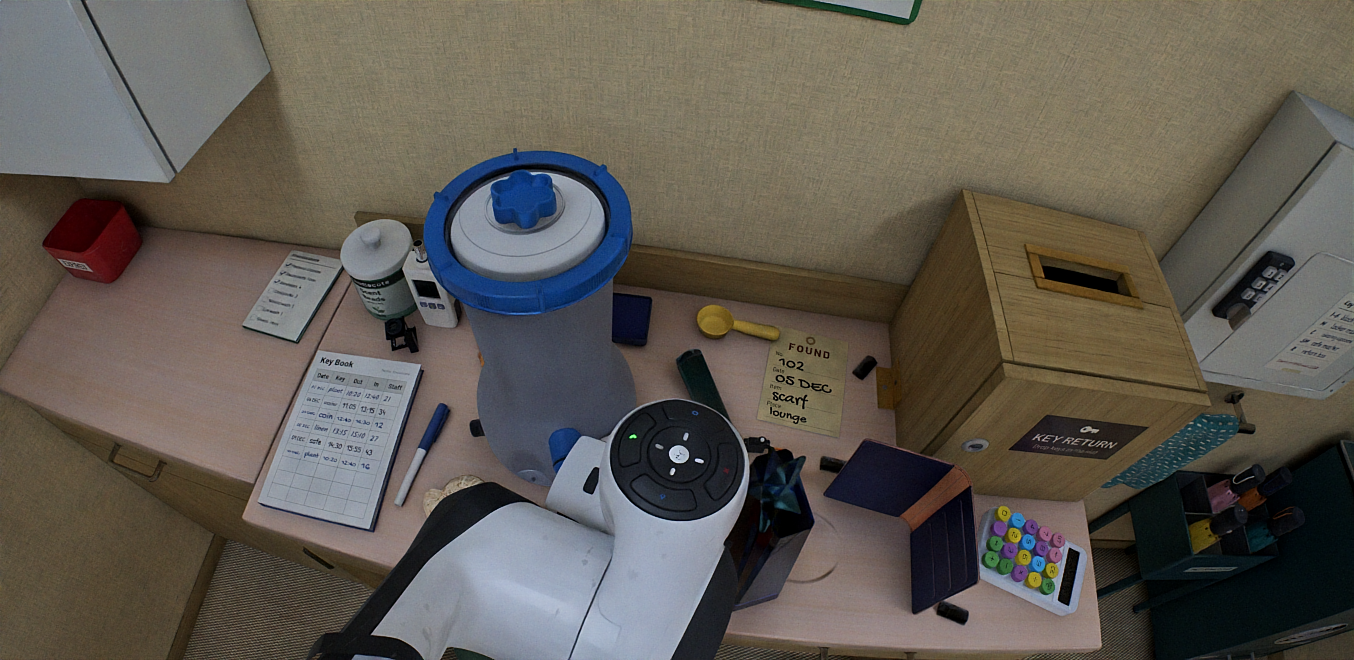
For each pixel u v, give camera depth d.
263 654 1.230
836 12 0.495
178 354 0.761
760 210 0.702
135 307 0.808
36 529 0.802
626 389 0.616
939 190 0.628
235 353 0.767
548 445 0.576
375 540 0.611
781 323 0.796
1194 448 0.814
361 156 0.727
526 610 0.298
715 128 0.622
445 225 0.440
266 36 0.590
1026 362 0.468
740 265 0.760
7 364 0.731
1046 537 0.586
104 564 0.969
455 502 0.330
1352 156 0.349
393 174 0.745
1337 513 0.773
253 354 0.767
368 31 0.578
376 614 0.229
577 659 0.291
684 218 0.733
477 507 0.330
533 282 0.404
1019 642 0.549
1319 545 0.799
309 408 0.686
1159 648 1.191
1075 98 0.499
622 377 0.612
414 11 0.554
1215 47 0.409
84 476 0.925
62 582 0.854
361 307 0.795
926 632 0.563
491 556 0.308
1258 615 0.910
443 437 0.688
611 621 0.292
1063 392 0.464
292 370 0.755
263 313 0.799
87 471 0.933
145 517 1.098
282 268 0.849
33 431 0.802
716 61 0.559
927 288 0.668
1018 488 0.623
